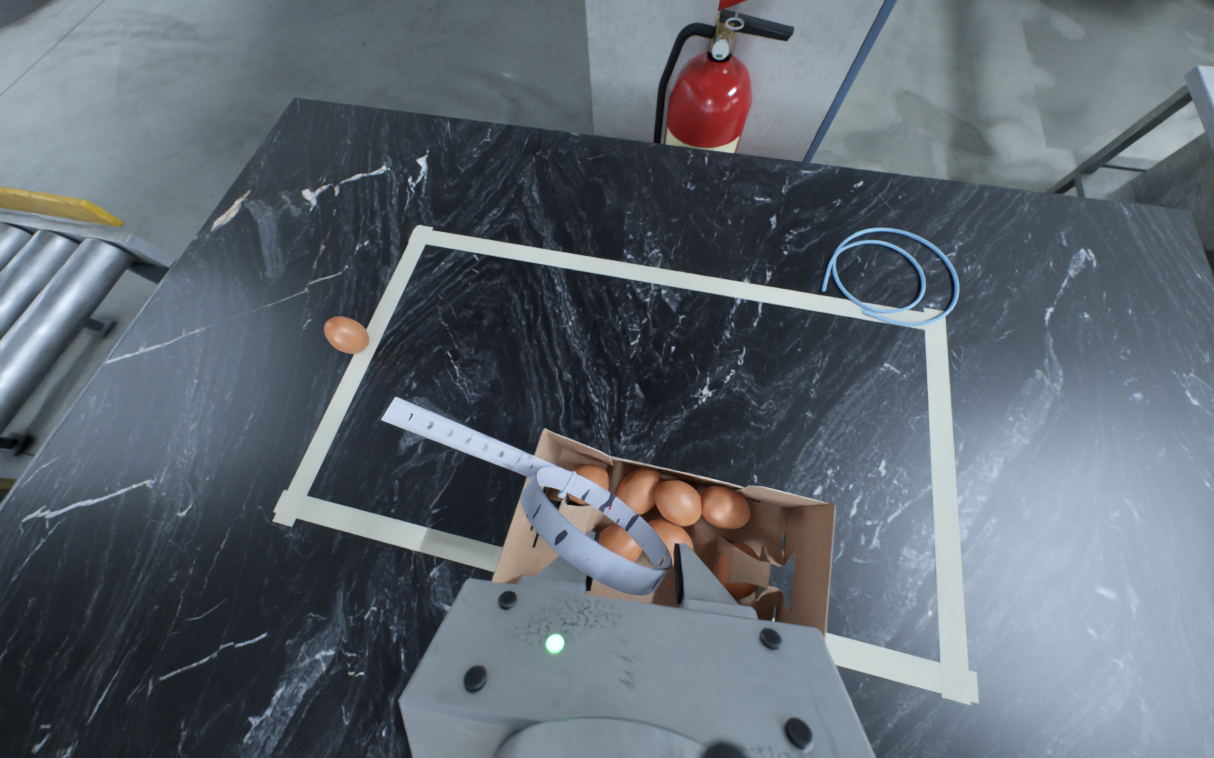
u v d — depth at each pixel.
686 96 0.627
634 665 0.106
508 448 0.203
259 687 0.388
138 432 0.487
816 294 0.516
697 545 0.406
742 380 0.479
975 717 0.358
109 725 0.382
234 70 1.952
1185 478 0.421
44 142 1.823
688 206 0.576
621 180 0.598
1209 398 0.449
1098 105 1.642
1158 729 0.350
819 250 0.540
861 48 0.634
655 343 0.501
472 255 0.560
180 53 2.018
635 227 0.566
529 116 1.755
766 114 0.760
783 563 0.392
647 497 0.391
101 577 0.430
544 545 0.419
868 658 0.377
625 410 0.472
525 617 0.118
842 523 0.419
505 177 0.610
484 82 1.846
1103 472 0.426
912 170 1.561
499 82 1.842
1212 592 0.384
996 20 1.855
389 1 2.105
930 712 0.361
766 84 0.711
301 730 0.375
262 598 0.416
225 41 2.039
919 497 0.425
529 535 0.399
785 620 0.356
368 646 0.397
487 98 1.807
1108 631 0.377
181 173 1.717
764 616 0.379
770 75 0.696
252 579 0.423
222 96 1.887
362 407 0.487
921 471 0.434
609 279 0.537
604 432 0.464
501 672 0.103
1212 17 1.802
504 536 0.428
